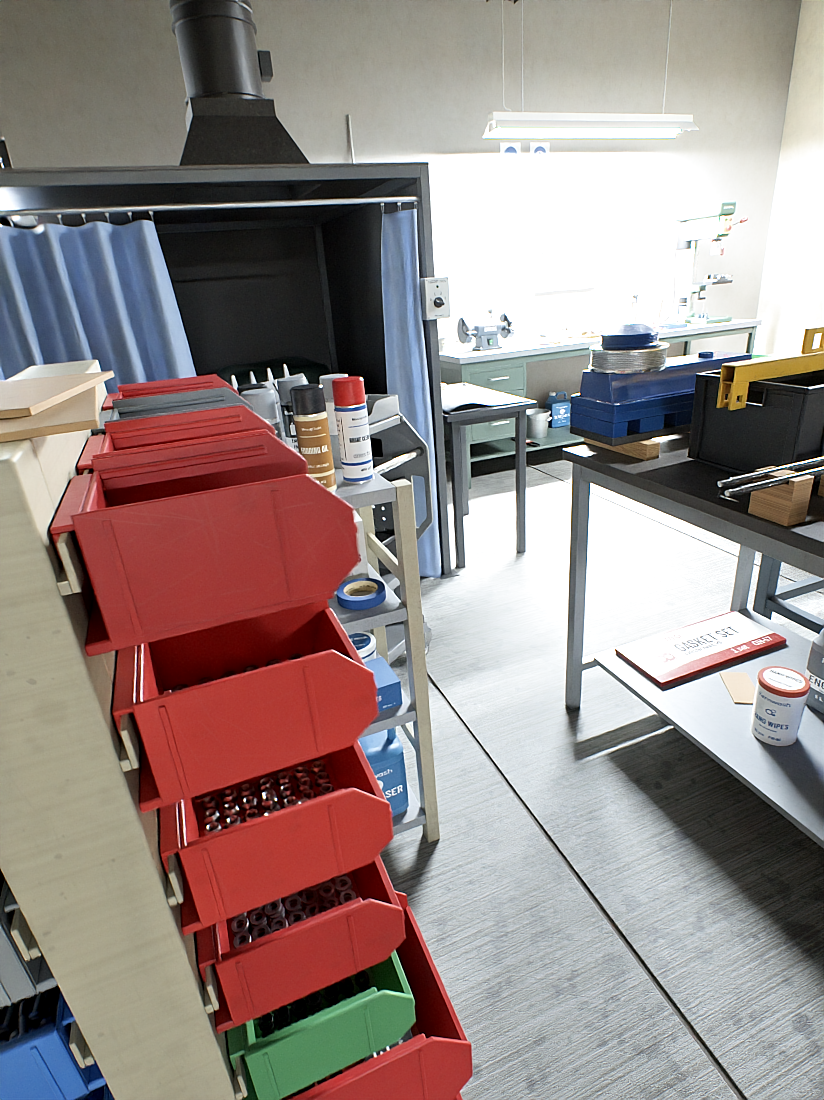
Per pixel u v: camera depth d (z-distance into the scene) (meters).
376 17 3.763
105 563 0.252
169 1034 0.353
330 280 4.020
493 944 1.388
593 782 1.801
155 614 0.268
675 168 4.861
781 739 1.610
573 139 4.478
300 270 4.032
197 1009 0.355
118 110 3.462
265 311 4.041
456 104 4.103
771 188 5.260
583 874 1.531
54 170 1.986
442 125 4.117
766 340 5.649
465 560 3.268
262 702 0.303
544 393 5.136
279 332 4.119
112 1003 0.330
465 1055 0.500
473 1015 1.258
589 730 2.004
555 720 2.060
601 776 1.820
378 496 1.237
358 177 2.325
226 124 2.534
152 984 0.336
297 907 0.443
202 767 0.304
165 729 0.288
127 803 0.291
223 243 3.814
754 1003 1.240
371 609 1.362
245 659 0.401
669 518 3.593
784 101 5.012
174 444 0.349
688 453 1.579
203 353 3.991
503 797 1.774
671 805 1.705
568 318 4.974
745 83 4.828
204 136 2.501
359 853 0.365
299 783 0.426
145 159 3.586
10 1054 0.322
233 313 3.974
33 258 2.116
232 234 3.815
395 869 1.583
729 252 5.329
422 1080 0.487
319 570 0.290
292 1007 0.468
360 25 3.747
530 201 4.521
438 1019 0.546
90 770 0.278
